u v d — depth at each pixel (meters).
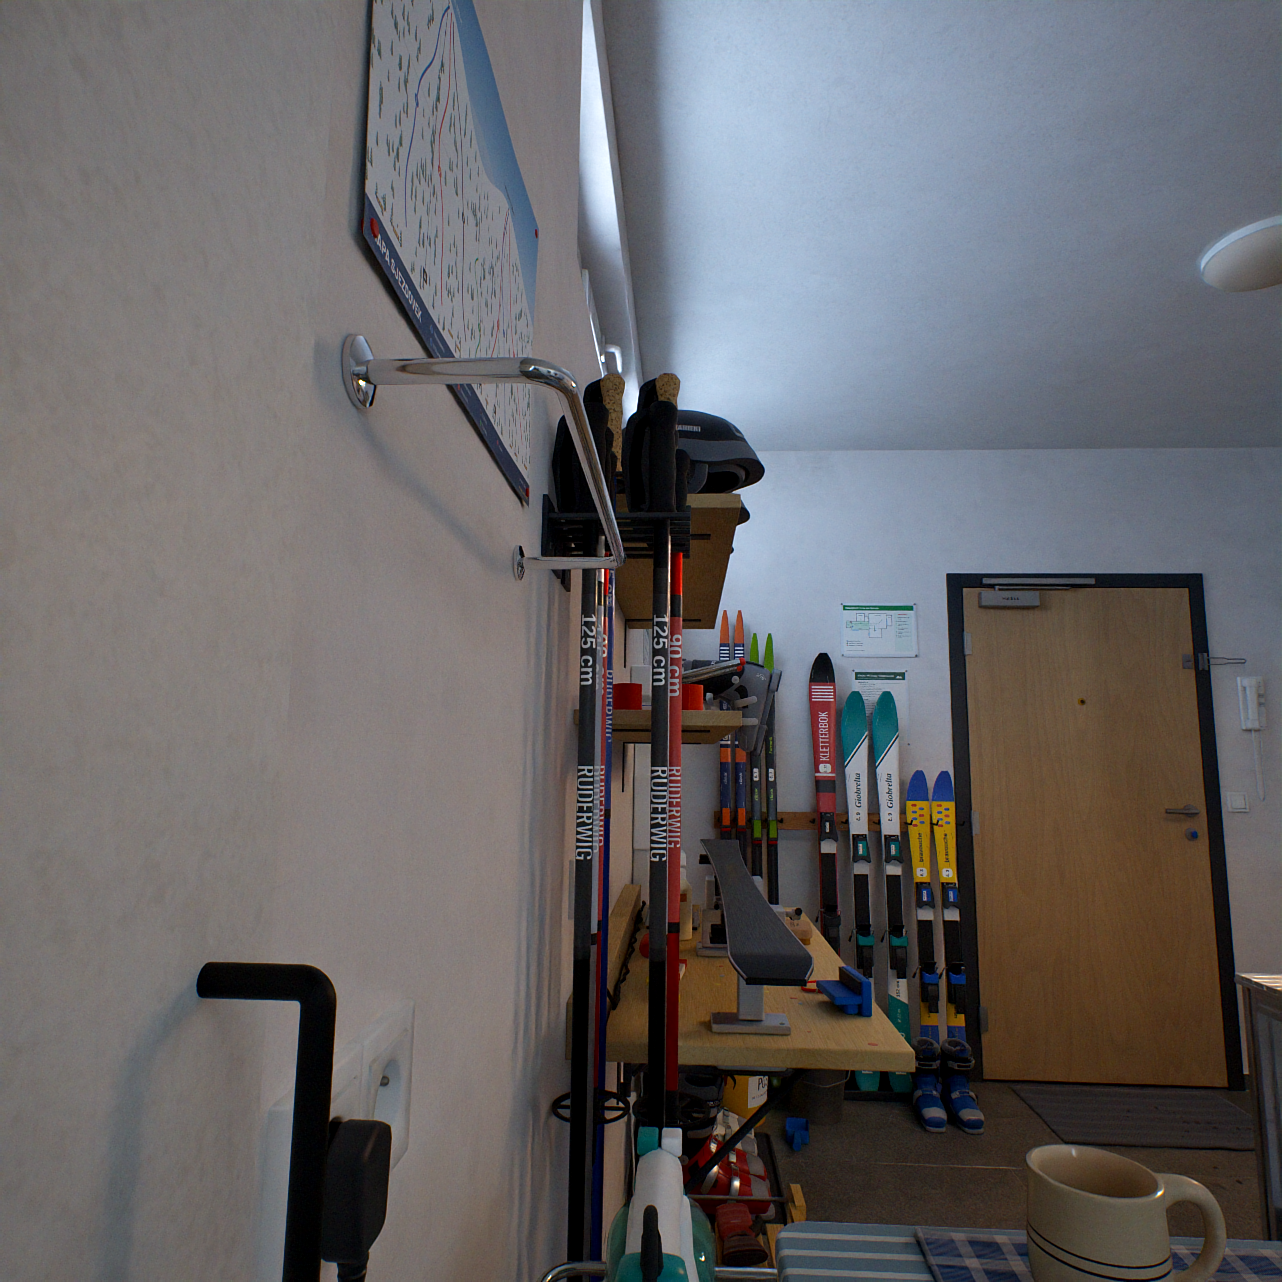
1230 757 3.337
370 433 0.414
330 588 0.368
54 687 0.181
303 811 0.343
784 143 1.825
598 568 0.764
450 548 0.555
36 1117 0.177
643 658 3.074
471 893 0.615
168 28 0.219
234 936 0.254
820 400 3.108
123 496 0.203
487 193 0.640
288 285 0.286
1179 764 3.329
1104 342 2.658
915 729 3.418
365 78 0.405
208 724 0.239
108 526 0.198
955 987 3.076
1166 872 3.275
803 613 3.509
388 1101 0.438
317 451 0.355
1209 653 3.398
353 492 0.393
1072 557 3.482
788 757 3.429
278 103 0.278
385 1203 0.357
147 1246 0.213
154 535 0.215
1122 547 3.477
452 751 0.563
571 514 0.909
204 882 0.238
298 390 0.294
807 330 2.608
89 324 0.191
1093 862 3.295
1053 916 3.275
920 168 1.896
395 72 0.438
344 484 0.383
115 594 0.200
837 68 1.627
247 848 0.261
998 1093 3.099
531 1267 0.869
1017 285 2.350
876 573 3.516
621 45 1.581
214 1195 0.244
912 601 3.492
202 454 0.236
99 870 0.195
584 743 0.886
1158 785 3.322
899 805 3.379
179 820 0.226
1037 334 2.615
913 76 1.643
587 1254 0.881
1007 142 1.813
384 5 0.421
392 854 0.448
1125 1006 3.215
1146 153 1.841
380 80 0.415
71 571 0.186
